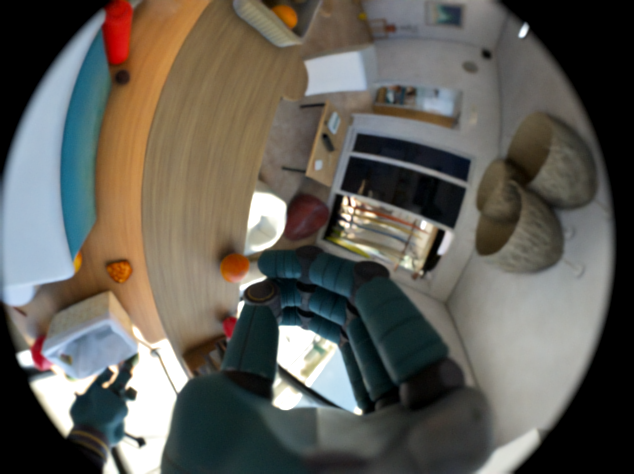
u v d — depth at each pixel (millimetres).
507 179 436
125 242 270
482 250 652
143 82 148
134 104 163
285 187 1995
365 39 1695
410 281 2398
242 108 282
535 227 261
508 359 448
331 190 3048
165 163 213
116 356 189
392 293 81
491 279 1107
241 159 349
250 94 276
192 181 275
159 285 277
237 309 550
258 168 404
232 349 81
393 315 69
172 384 327
